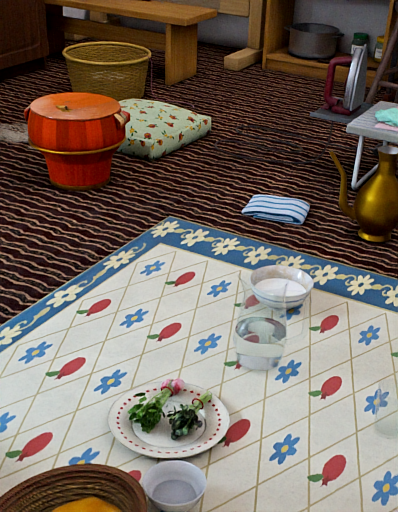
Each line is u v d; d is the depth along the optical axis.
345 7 3.801
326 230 2.309
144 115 2.801
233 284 2.009
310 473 1.428
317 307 1.929
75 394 1.596
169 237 2.223
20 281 1.978
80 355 1.713
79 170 2.431
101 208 2.373
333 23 3.867
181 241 2.205
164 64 3.836
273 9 3.715
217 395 1.613
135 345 1.755
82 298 1.919
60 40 3.938
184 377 1.661
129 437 1.469
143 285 1.985
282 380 1.667
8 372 1.650
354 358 1.748
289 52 3.802
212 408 1.551
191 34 3.545
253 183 2.592
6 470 1.401
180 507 1.289
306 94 3.500
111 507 1.310
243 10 3.853
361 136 2.466
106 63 3.114
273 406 1.590
